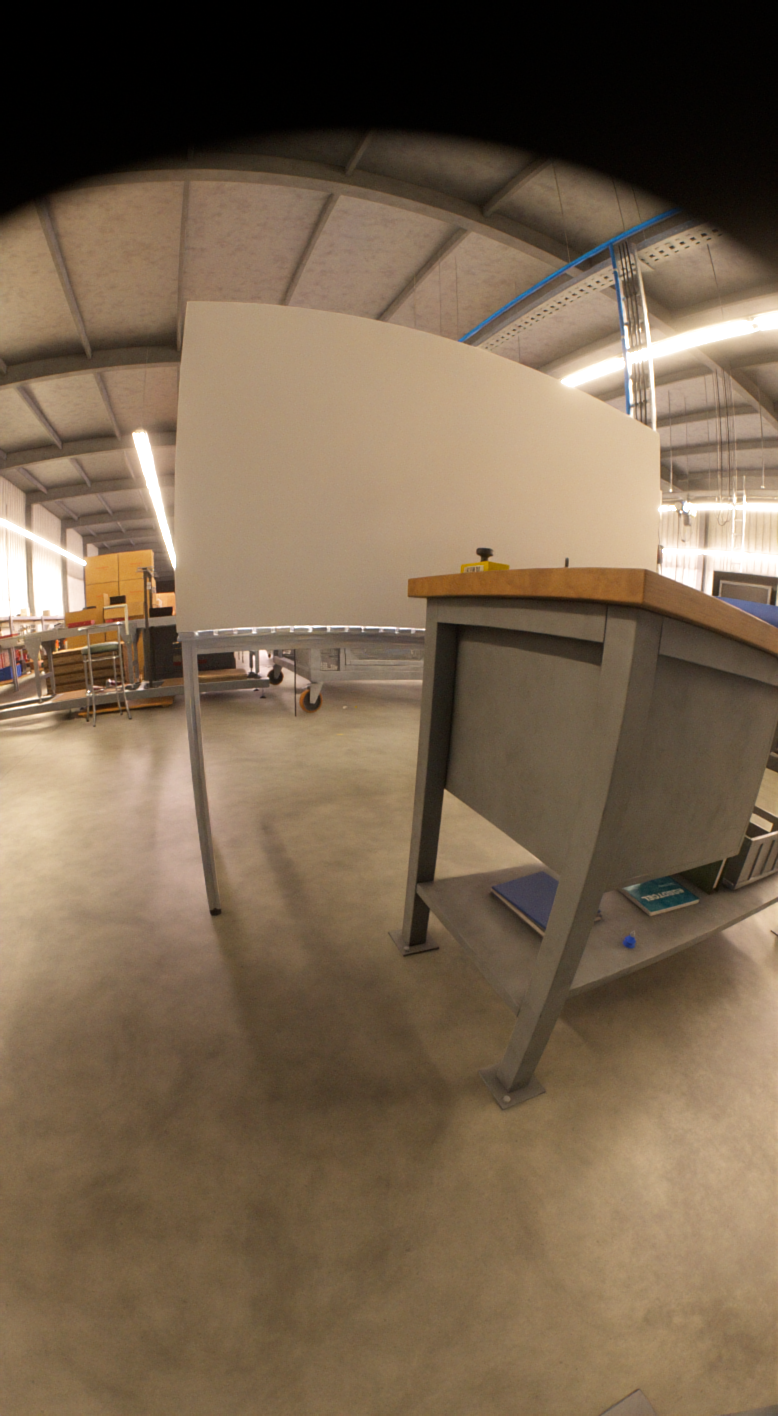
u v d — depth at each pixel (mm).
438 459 920
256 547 918
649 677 472
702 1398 242
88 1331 383
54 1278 443
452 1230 583
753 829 1295
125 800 2114
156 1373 351
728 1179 566
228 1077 850
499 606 666
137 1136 708
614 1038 922
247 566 933
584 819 578
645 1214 553
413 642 1163
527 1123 756
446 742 988
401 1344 421
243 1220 594
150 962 1137
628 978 1096
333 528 946
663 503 6233
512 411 887
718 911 1012
